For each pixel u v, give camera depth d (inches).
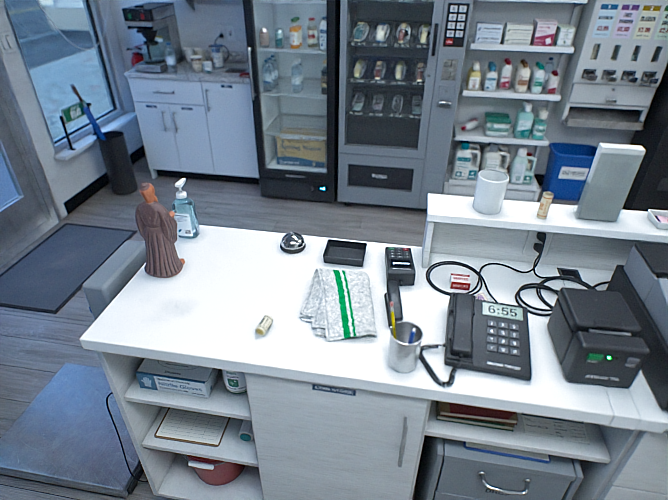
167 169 155.68
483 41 125.61
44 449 72.18
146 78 139.07
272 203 145.42
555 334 45.55
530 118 134.71
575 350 40.69
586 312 42.26
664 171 129.26
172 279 54.87
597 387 42.06
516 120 139.34
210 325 48.46
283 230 132.22
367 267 57.04
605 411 39.94
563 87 136.59
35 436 74.04
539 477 48.58
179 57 148.08
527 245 56.42
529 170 143.70
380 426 46.89
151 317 49.42
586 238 54.80
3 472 70.63
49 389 81.66
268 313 50.04
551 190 146.72
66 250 122.90
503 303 48.01
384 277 55.39
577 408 40.18
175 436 60.27
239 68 144.37
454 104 119.18
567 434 47.74
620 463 44.54
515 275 55.85
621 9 117.67
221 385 55.64
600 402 40.71
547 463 48.46
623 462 44.02
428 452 56.91
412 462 49.37
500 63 137.43
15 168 122.67
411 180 133.84
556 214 52.36
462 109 146.69
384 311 50.39
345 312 48.32
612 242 54.50
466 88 135.26
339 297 50.36
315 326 47.55
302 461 52.99
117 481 68.03
